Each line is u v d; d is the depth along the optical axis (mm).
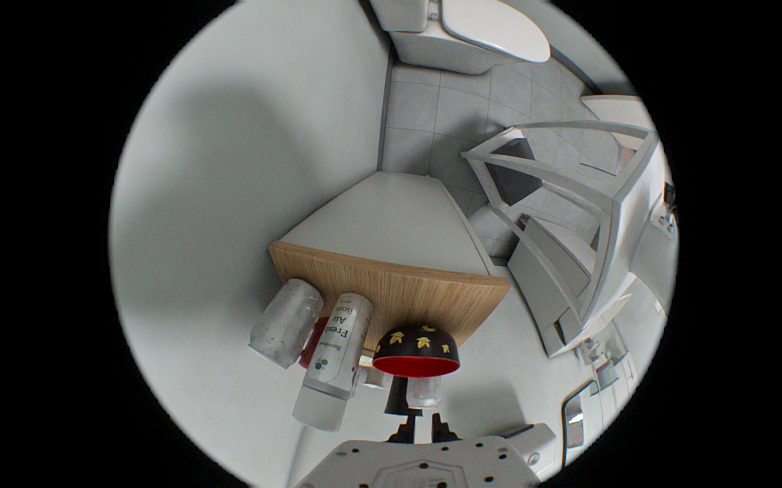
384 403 343
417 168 893
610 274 91
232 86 56
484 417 264
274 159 174
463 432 231
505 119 634
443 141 787
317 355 126
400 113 734
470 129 720
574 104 357
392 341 183
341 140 362
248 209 150
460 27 171
